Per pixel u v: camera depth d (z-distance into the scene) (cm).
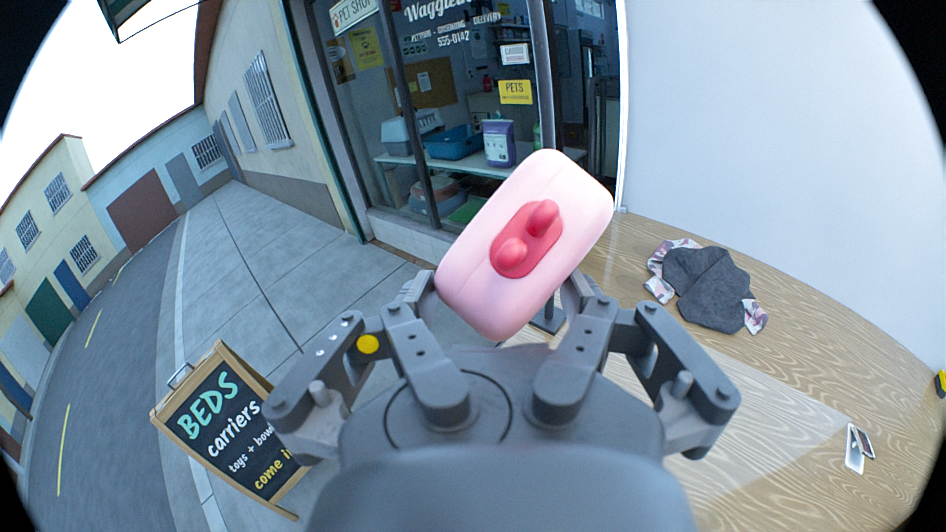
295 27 132.1
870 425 17.1
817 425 25.7
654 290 57.0
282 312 210.7
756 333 43.7
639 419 6.1
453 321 177.4
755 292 51.4
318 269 246.0
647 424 5.9
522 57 89.8
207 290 267.8
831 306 40.4
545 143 34.6
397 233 230.3
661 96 54.6
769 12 20.3
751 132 42.9
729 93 41.5
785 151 38.3
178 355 193.1
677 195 68.1
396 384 8.1
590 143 91.3
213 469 73.1
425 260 226.6
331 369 9.1
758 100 36.9
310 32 142.2
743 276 50.4
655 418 6.0
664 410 6.8
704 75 43.2
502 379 7.9
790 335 40.6
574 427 6.2
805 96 26.4
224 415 79.6
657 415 6.2
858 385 24.4
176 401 65.5
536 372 8.1
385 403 7.4
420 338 8.9
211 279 285.6
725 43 34.0
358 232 252.2
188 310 246.2
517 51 89.1
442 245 197.9
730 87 40.3
